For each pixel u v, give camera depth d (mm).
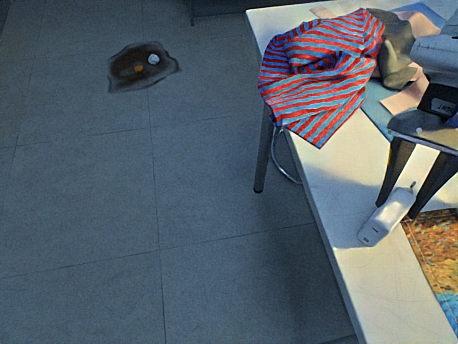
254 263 1143
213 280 1111
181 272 1126
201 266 1137
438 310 381
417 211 389
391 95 568
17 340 1013
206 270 1130
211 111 1526
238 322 1041
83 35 1833
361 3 721
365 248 422
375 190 468
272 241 1186
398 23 665
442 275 402
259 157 1084
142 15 1936
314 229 1211
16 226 1217
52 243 1181
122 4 1997
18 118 1502
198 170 1351
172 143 1426
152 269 1131
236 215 1241
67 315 1052
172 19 1914
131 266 1137
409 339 365
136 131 1462
